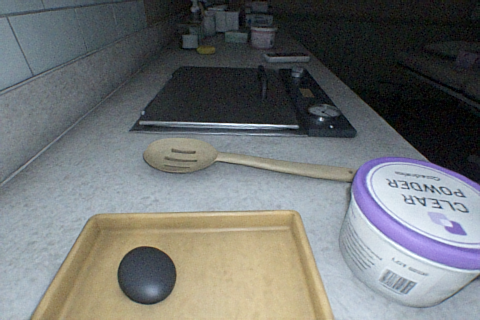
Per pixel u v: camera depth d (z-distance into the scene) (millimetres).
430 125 2442
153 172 324
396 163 223
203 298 189
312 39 2344
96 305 182
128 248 222
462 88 1375
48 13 370
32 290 196
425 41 2364
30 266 212
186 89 538
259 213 236
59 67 392
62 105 394
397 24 2275
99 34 508
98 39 505
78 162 336
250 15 1523
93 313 177
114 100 516
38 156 344
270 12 2216
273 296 192
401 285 182
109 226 232
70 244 231
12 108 306
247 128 426
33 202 273
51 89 370
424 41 2364
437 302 188
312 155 371
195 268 209
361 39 2348
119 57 581
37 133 345
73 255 193
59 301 175
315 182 319
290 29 2292
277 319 179
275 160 327
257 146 386
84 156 348
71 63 416
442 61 1597
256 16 1528
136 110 480
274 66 789
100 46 513
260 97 508
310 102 504
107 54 527
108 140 385
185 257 217
